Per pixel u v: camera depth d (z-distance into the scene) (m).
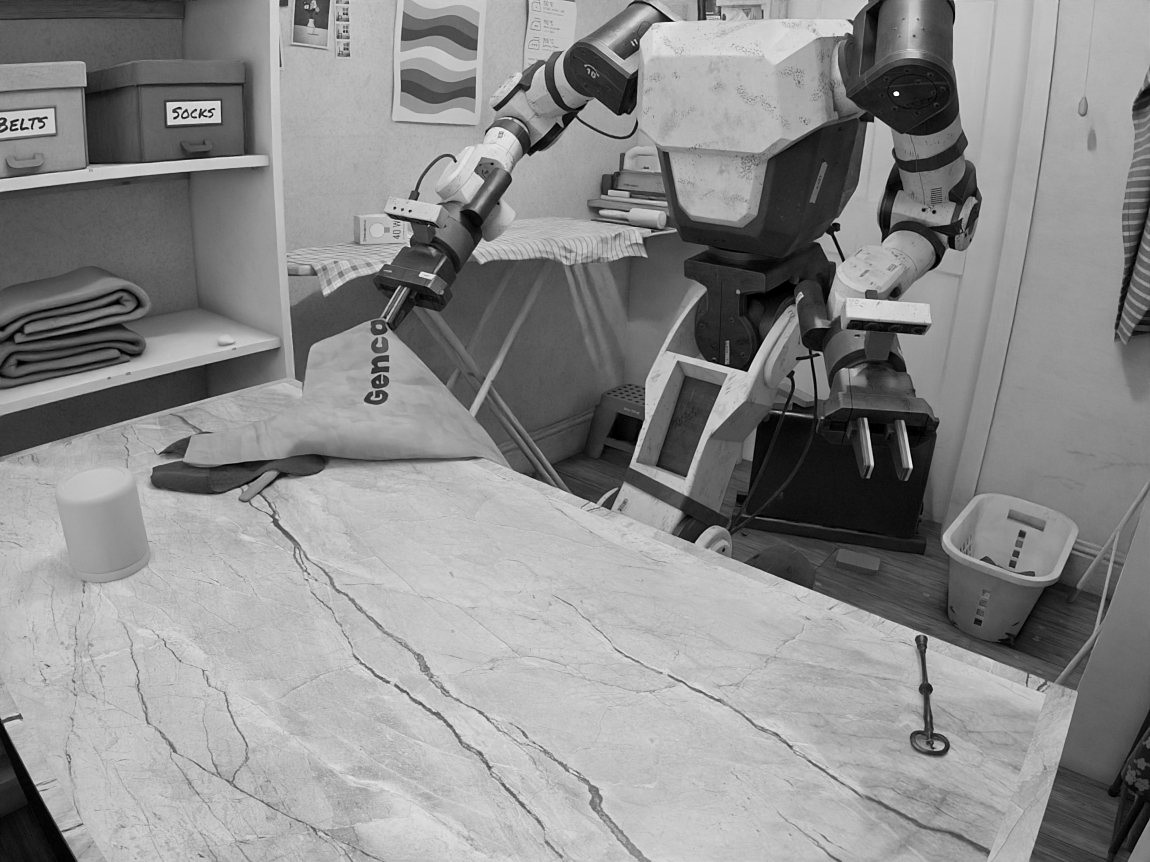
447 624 0.663
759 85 0.858
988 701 0.582
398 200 1.048
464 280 2.194
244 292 1.435
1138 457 1.864
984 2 1.888
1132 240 1.670
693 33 0.909
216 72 1.165
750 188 0.935
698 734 0.550
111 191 1.379
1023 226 1.908
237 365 1.530
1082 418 1.942
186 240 1.535
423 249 1.093
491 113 2.097
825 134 0.905
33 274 1.302
